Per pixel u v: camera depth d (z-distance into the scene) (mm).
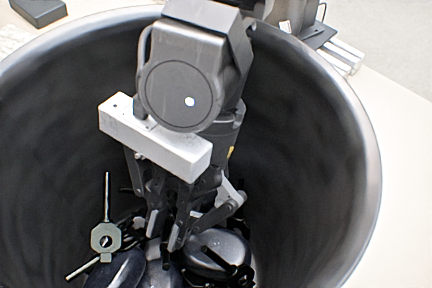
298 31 770
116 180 547
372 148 352
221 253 511
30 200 429
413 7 2261
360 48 2052
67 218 498
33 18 797
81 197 514
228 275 493
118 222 583
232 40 315
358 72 792
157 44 311
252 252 570
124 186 543
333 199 384
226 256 509
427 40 2111
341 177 376
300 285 363
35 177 435
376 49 2053
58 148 458
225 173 442
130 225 551
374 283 564
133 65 463
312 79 407
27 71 397
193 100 322
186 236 489
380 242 598
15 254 372
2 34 765
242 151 519
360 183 340
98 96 466
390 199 639
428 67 1999
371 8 2237
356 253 299
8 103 387
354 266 293
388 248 593
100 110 368
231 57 342
